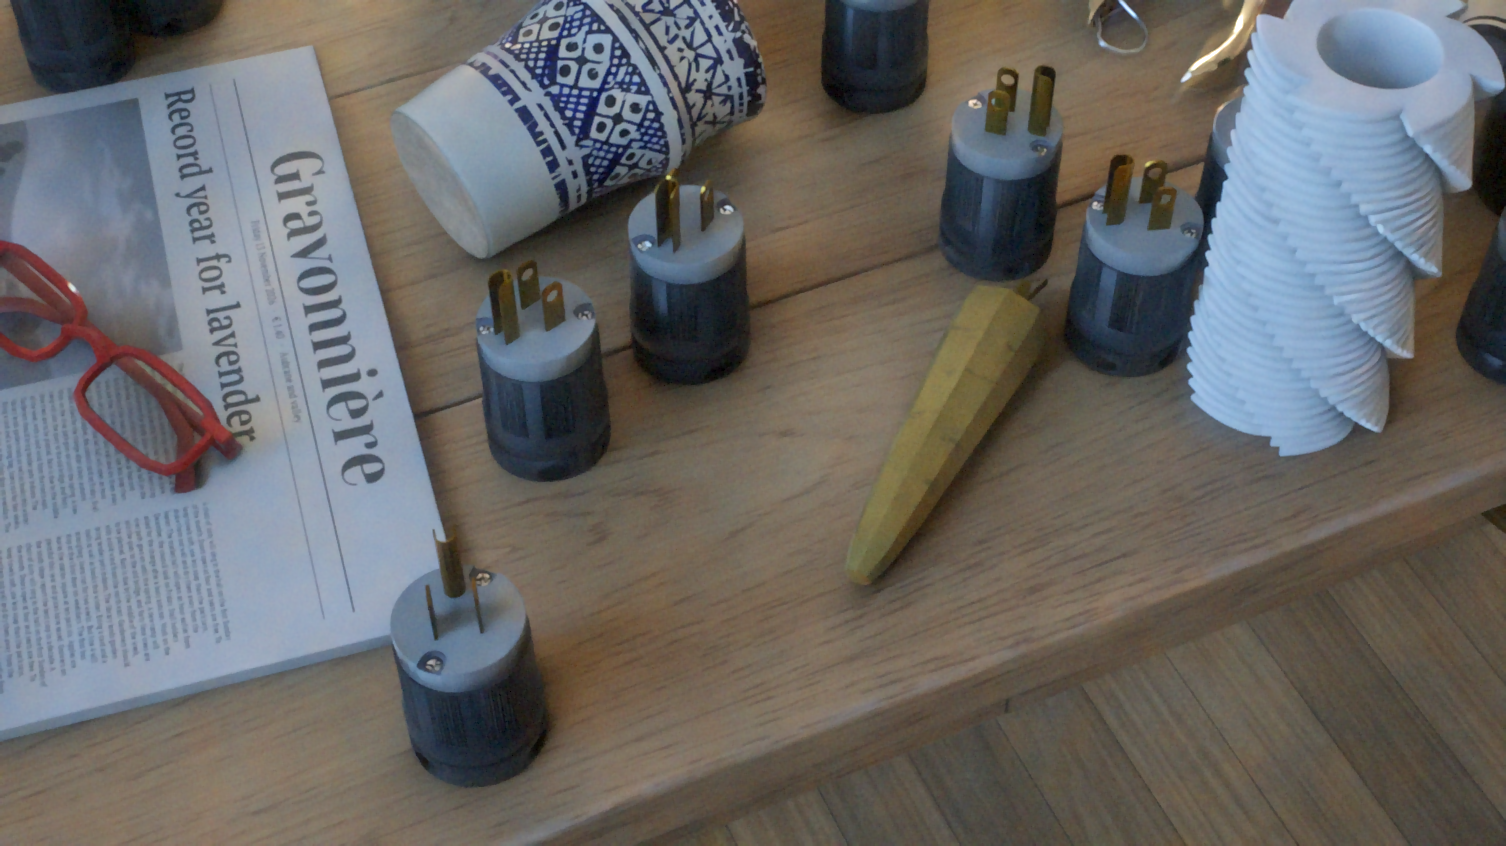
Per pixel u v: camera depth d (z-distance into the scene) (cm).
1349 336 67.2
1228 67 82.0
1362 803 147.9
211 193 78.7
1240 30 82.6
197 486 69.6
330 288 75.5
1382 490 69.9
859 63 80.6
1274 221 65.2
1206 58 81.9
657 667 65.5
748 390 72.9
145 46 85.2
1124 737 151.6
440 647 59.2
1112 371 73.1
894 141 81.2
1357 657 155.9
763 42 85.1
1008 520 69.2
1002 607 66.9
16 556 67.8
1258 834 146.4
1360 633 157.3
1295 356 67.4
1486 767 149.7
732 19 75.1
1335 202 63.0
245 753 63.6
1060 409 72.3
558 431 68.6
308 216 77.9
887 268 76.8
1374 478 70.2
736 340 72.5
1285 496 69.7
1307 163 62.5
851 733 65.1
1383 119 60.5
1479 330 72.2
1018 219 74.2
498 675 59.4
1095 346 72.7
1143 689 154.2
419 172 76.6
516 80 73.5
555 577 67.8
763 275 76.6
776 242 77.7
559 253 77.4
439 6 86.8
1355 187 61.8
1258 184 65.1
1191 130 81.5
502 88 73.4
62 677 64.7
